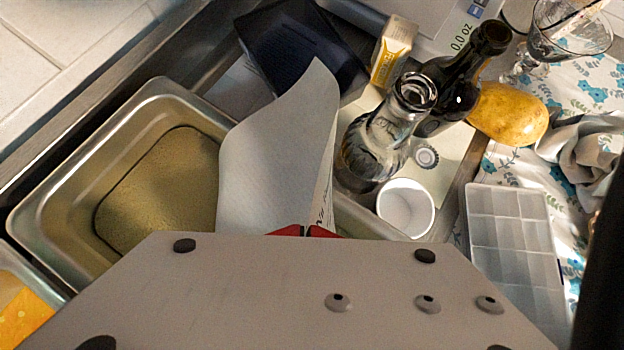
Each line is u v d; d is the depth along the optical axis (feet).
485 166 1.335
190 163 1.112
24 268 0.784
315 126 0.947
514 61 1.588
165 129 1.143
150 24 1.151
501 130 1.238
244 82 1.412
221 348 0.182
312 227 0.481
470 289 0.261
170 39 1.107
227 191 0.961
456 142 1.377
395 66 1.259
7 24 0.774
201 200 1.067
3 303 0.904
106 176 1.007
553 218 1.270
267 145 0.958
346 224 0.997
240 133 0.968
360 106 1.411
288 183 0.928
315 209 0.538
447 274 0.283
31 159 0.894
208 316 0.207
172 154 1.120
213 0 1.194
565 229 1.254
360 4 1.479
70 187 0.911
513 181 1.324
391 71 1.295
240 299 0.227
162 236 0.316
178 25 1.120
